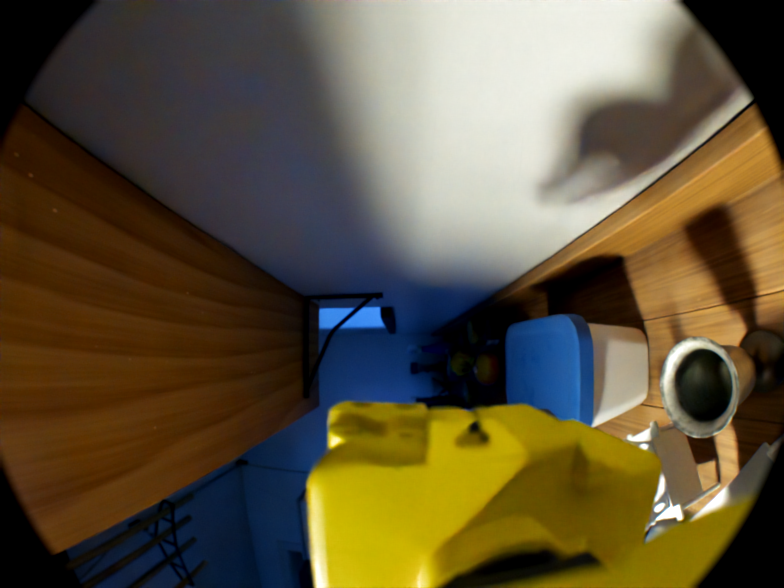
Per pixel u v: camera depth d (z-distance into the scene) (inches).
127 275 5.24
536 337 10.77
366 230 9.69
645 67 2.44
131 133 3.71
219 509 46.86
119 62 2.19
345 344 64.75
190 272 7.87
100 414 4.04
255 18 2.36
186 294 7.67
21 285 2.39
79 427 3.39
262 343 13.07
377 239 10.52
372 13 2.54
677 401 3.98
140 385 5.46
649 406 7.77
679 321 6.62
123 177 4.78
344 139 5.16
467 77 3.60
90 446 3.55
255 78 3.39
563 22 2.26
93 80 2.22
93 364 4.07
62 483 2.56
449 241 10.77
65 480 2.65
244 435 10.45
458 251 11.88
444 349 46.59
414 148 5.50
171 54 2.48
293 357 17.20
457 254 12.26
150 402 5.73
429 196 7.50
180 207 6.92
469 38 2.87
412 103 4.25
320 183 6.71
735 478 2.44
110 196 4.45
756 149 2.12
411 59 3.32
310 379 18.74
